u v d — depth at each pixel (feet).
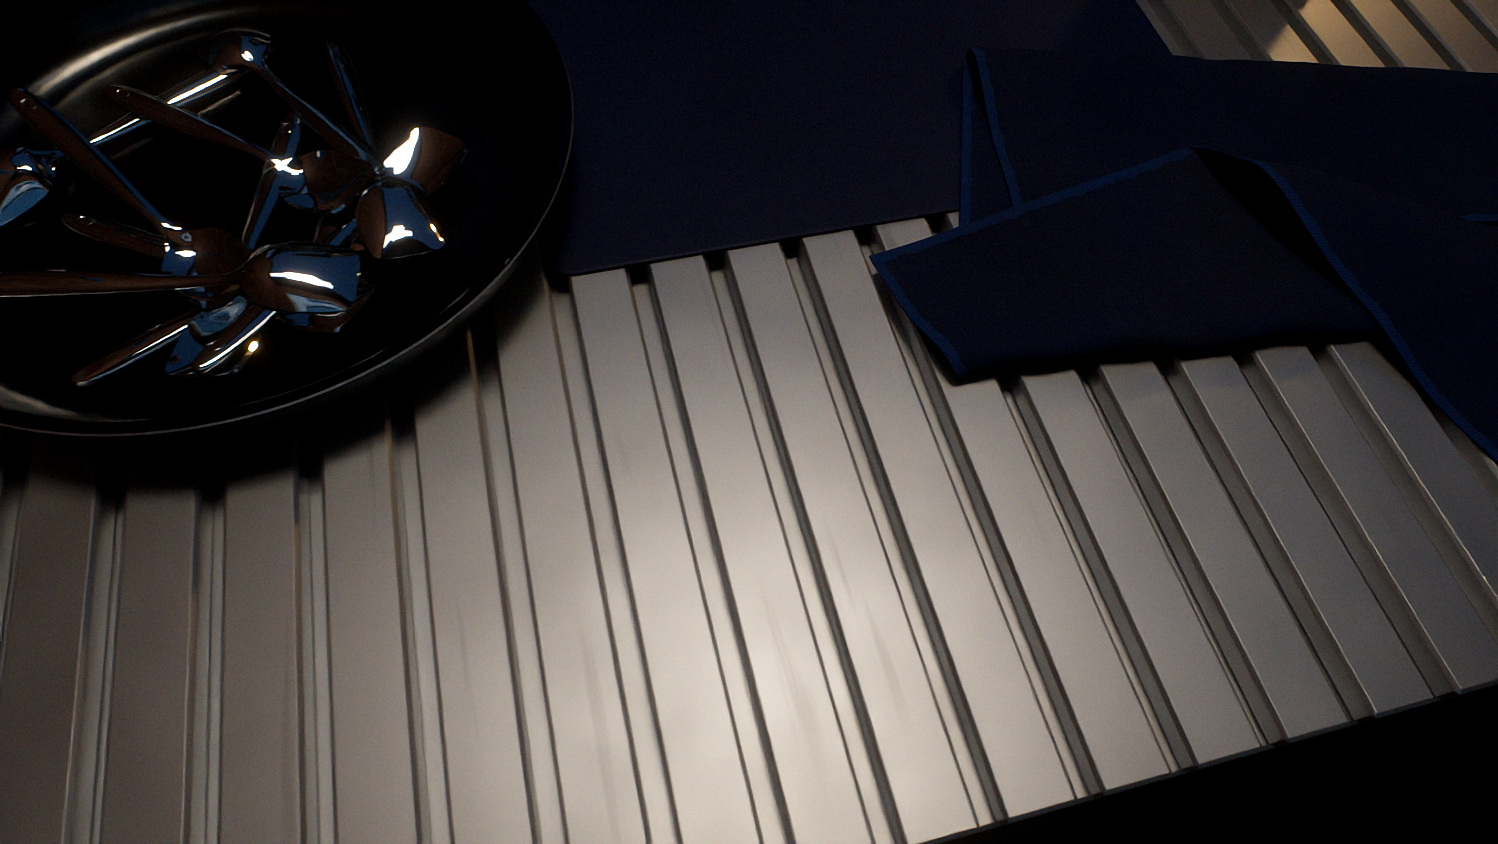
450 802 0.922
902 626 1.032
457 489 1.087
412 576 1.073
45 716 0.944
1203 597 1.087
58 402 1.102
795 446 1.136
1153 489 1.143
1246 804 3.266
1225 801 3.268
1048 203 1.329
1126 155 1.385
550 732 0.962
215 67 1.364
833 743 0.967
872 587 1.052
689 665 1.000
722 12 1.512
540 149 1.321
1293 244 1.318
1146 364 1.220
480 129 1.361
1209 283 1.254
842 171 1.353
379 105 1.375
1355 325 1.231
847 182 1.343
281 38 1.434
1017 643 1.069
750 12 1.515
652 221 1.290
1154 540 1.097
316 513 1.105
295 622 1.002
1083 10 1.558
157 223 1.165
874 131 1.396
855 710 1.023
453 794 0.926
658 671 0.995
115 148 1.309
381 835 0.905
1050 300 1.229
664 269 1.258
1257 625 1.052
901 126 1.404
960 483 1.166
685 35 1.480
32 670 0.965
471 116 1.373
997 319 1.204
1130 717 0.995
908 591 1.093
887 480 1.121
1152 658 1.028
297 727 0.950
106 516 1.069
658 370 1.226
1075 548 1.130
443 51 1.433
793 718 0.978
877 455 1.138
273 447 1.102
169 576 1.020
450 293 1.217
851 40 1.493
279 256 1.130
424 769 0.967
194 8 1.427
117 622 0.993
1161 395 1.197
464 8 1.406
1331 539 1.109
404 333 1.183
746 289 1.248
